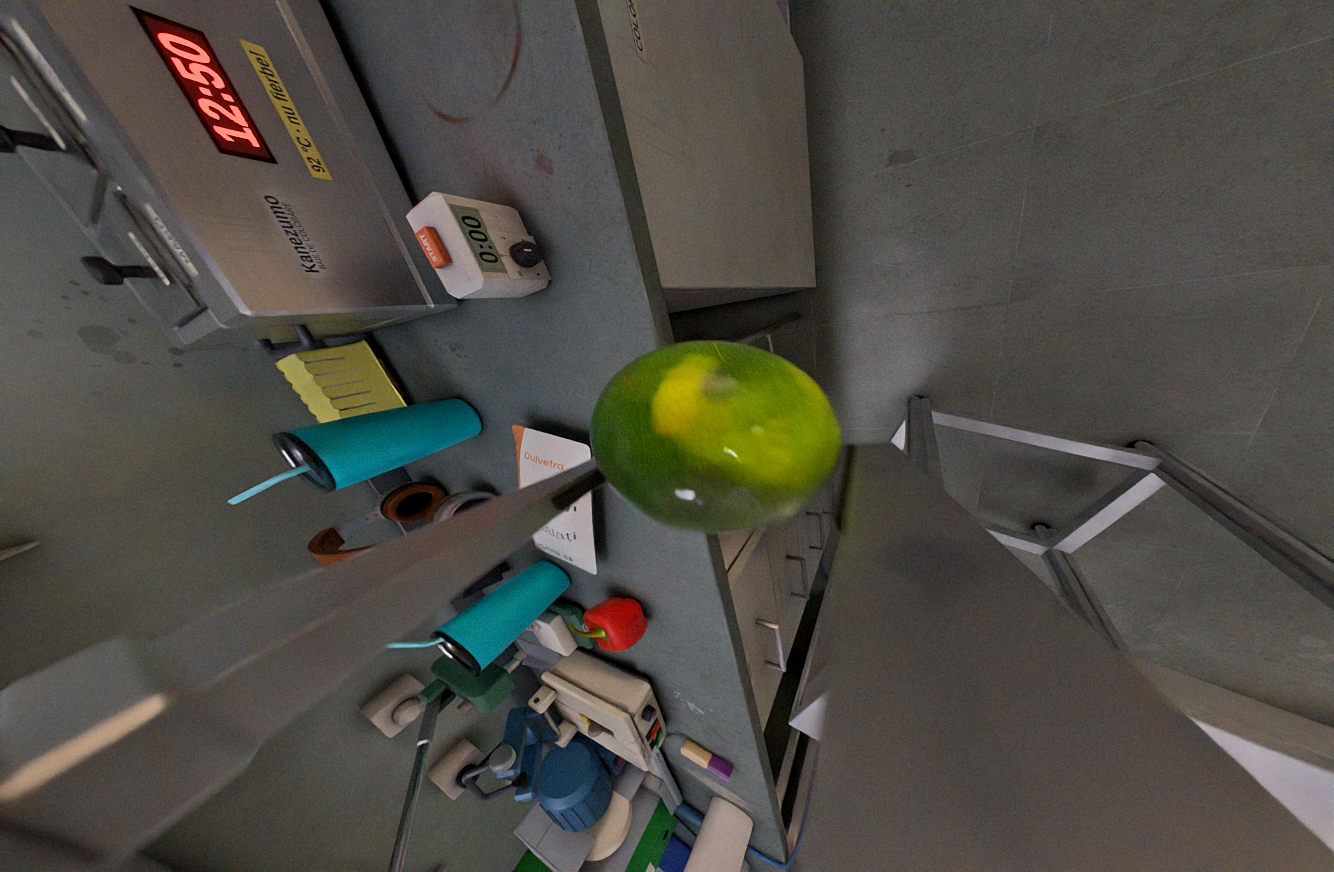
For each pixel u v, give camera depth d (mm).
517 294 328
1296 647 891
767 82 572
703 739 661
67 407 425
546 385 397
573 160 265
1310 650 881
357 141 310
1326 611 835
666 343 318
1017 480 996
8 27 216
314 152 288
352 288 311
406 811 403
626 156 265
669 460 65
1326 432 712
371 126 318
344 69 302
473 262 268
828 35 765
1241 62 575
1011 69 679
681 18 361
